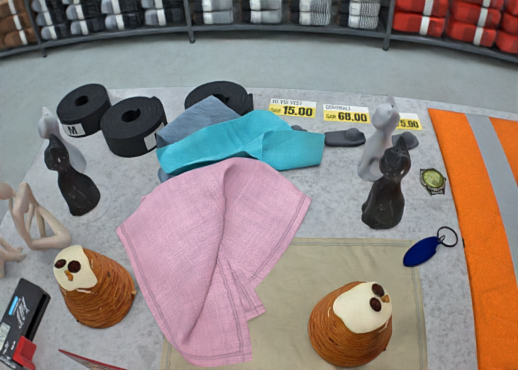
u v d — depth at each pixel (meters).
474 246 0.389
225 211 0.423
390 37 2.030
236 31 2.292
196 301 0.358
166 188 0.426
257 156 0.481
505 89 1.884
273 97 0.581
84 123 0.528
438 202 0.441
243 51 2.120
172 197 0.419
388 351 0.328
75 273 0.311
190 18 2.089
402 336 0.337
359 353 0.299
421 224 0.422
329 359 0.316
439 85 1.882
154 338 0.349
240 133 0.507
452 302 0.355
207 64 2.047
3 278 0.387
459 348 0.320
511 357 0.296
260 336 0.348
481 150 0.489
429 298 0.362
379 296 0.281
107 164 0.506
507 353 0.300
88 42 2.391
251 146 0.489
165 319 0.355
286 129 0.506
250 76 1.947
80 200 0.433
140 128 0.492
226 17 2.077
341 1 1.934
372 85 1.874
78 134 0.538
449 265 0.384
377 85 1.874
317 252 0.407
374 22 1.999
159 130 0.500
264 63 2.025
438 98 1.806
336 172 0.479
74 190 0.420
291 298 0.373
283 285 0.383
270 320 0.358
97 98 0.547
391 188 0.378
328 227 0.427
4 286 0.380
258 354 0.336
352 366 0.313
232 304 0.365
